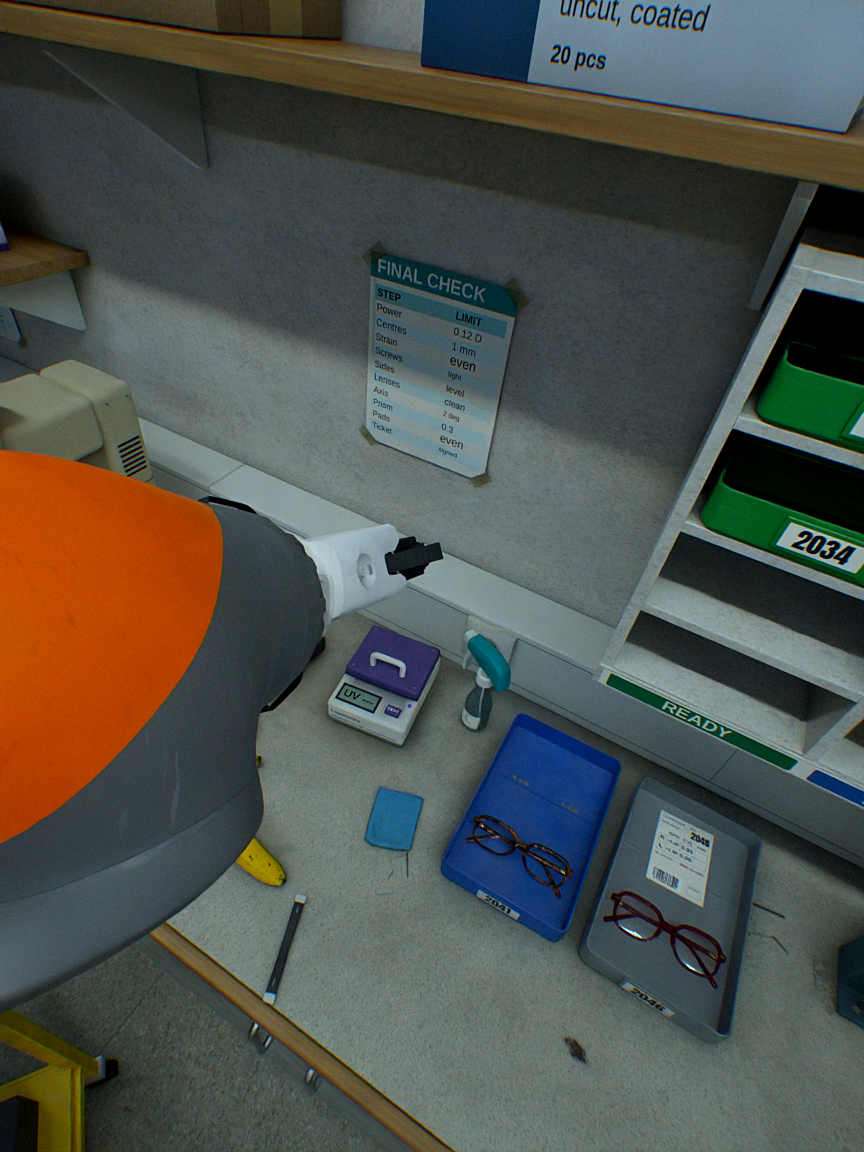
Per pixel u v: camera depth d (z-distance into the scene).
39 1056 1.000
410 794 0.829
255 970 0.665
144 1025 1.329
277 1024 0.632
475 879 0.751
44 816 0.151
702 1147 0.592
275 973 0.659
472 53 0.429
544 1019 0.657
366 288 0.800
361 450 0.974
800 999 0.693
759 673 0.606
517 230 0.664
